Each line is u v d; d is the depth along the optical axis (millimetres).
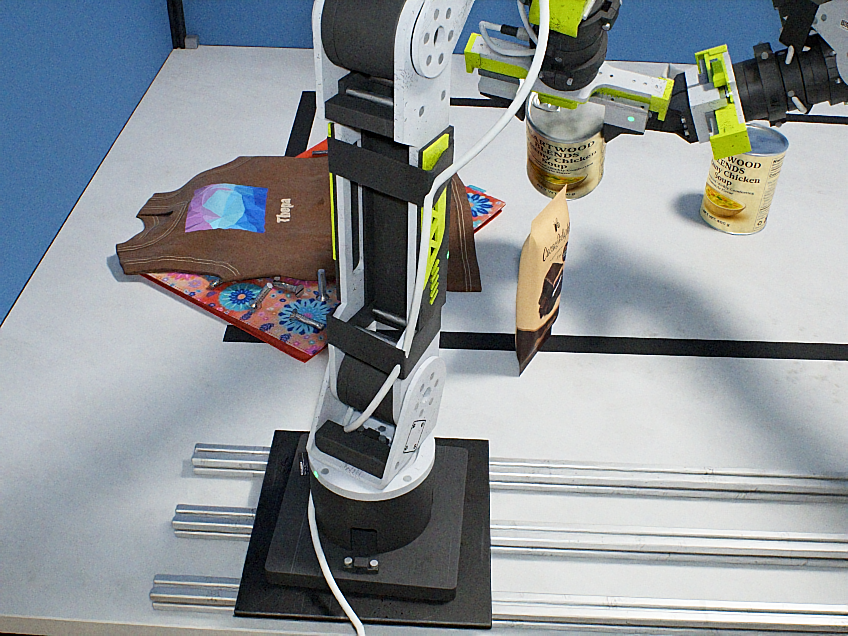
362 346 630
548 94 833
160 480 813
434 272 614
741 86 862
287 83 1443
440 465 779
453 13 515
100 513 783
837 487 797
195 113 1358
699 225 1154
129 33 1325
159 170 1228
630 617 693
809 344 978
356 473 673
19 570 736
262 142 1293
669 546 746
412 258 592
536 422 880
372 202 624
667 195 1208
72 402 886
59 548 754
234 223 1065
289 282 1020
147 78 1415
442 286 634
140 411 879
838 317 1016
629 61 1684
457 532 725
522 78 862
